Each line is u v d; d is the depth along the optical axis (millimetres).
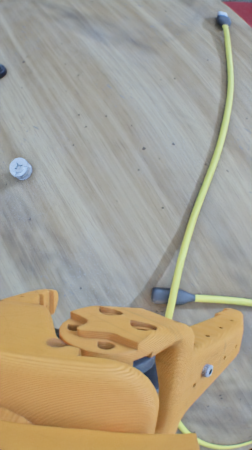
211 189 242
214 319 106
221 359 89
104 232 239
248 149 246
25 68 254
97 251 237
